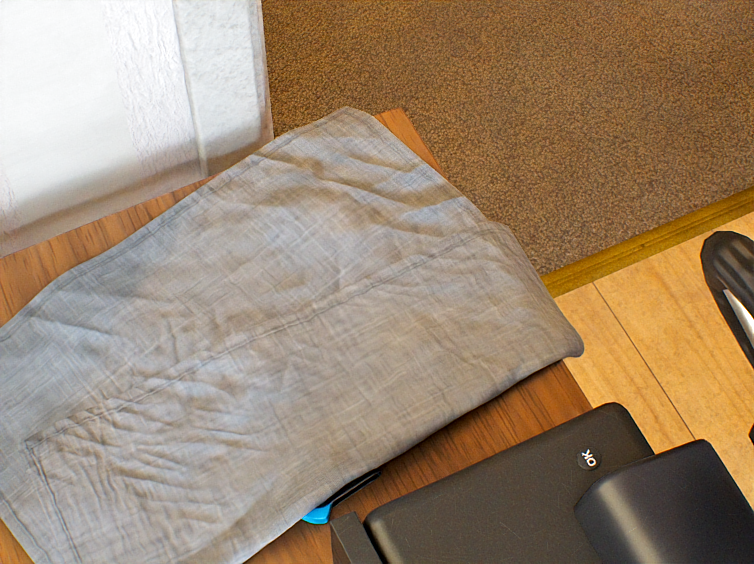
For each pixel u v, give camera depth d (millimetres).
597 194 1623
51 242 831
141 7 783
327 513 719
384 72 1734
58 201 902
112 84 829
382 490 737
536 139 1672
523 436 758
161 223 839
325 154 871
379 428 744
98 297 794
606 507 625
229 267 820
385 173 862
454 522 648
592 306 1530
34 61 776
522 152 1659
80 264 812
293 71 1733
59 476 724
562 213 1606
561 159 1654
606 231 1592
